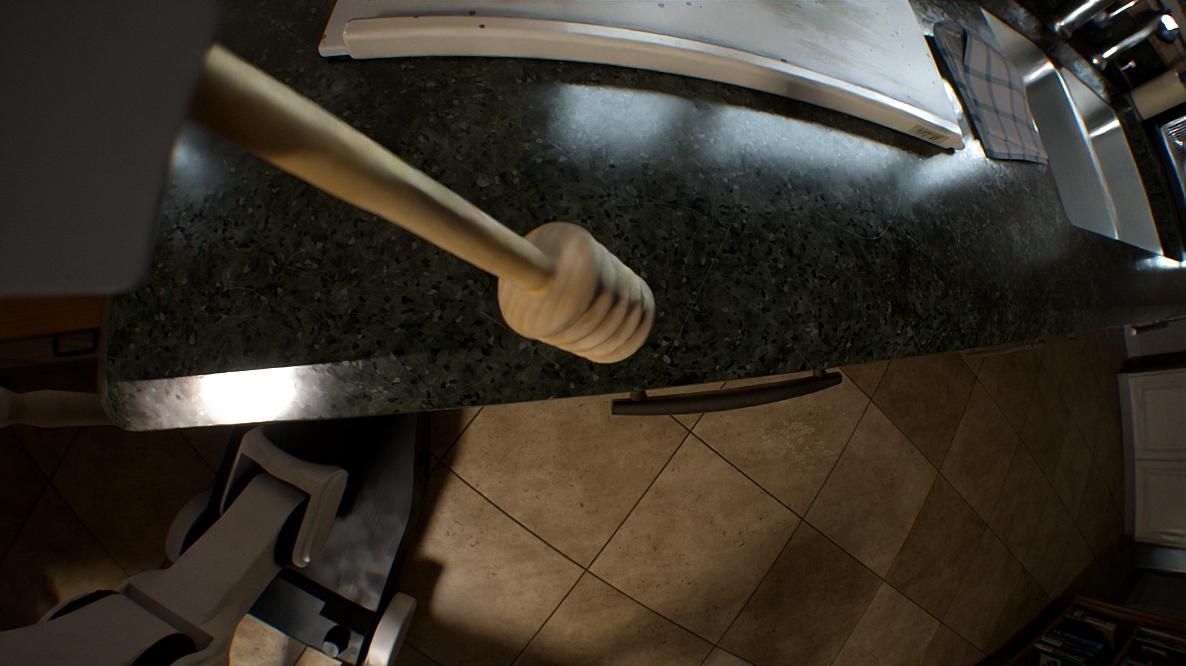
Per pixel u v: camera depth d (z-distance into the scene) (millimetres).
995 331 267
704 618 1066
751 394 260
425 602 854
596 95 185
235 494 496
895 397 1370
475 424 961
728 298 191
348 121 146
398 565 775
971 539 1434
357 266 143
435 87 161
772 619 1127
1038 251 297
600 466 1042
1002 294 266
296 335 132
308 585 633
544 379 170
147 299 108
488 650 882
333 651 576
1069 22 471
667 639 1027
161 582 325
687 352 187
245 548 449
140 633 241
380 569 701
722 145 202
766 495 1172
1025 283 280
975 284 255
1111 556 1929
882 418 1340
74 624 190
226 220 124
